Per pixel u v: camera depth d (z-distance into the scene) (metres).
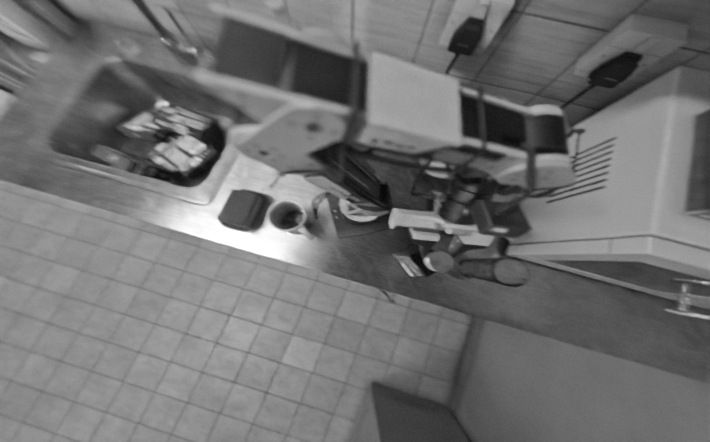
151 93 0.770
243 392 1.286
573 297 0.523
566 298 0.523
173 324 1.356
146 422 1.256
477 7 0.359
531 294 0.524
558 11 0.370
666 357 0.499
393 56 0.529
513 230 0.226
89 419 1.258
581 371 0.737
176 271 1.417
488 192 0.279
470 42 0.395
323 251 0.543
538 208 0.487
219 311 1.372
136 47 0.648
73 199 0.566
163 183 0.573
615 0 0.340
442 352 1.330
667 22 0.343
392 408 1.103
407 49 0.503
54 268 1.419
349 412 1.268
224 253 1.440
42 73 0.639
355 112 0.136
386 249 0.544
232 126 0.177
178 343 1.336
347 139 0.161
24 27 0.625
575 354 0.773
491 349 1.138
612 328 0.510
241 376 1.302
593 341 0.505
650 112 0.343
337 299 1.387
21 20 0.609
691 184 0.286
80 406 1.270
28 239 1.454
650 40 0.339
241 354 1.325
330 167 0.218
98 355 1.322
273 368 1.311
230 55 0.126
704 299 0.423
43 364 1.312
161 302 1.381
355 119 0.139
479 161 0.191
